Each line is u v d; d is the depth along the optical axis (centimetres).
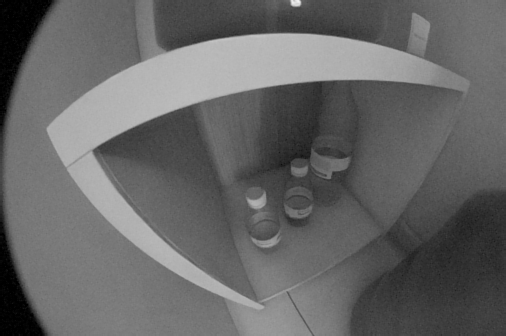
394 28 25.6
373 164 36.3
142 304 8.4
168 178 10.5
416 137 24.9
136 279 9.6
